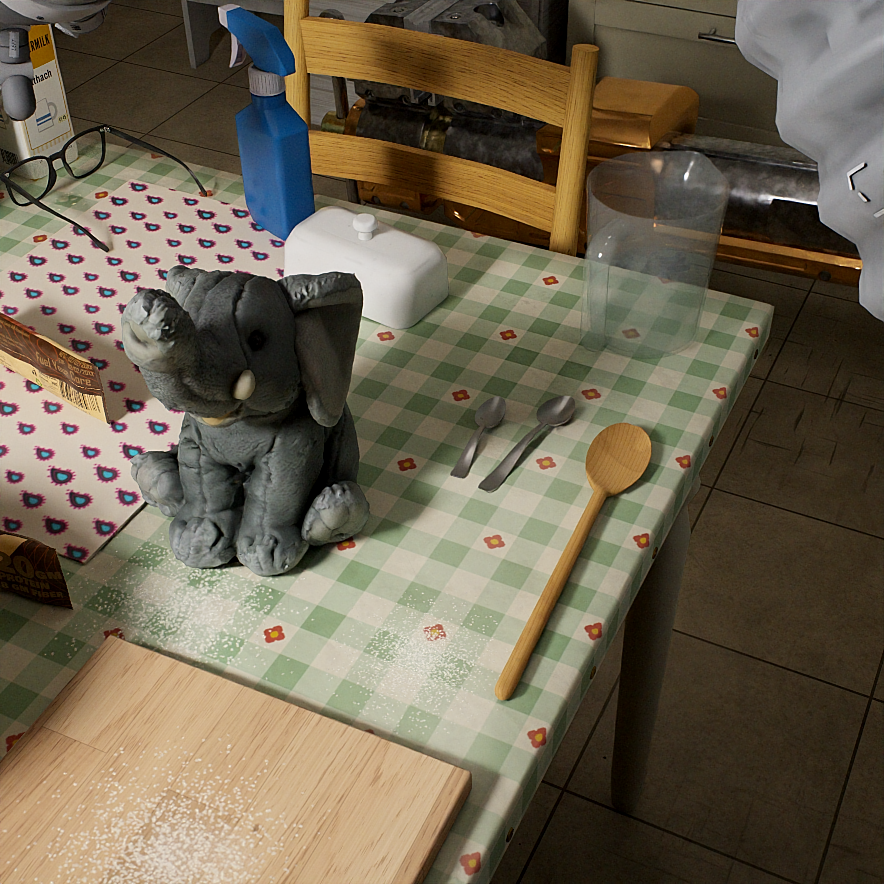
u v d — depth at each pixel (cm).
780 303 254.0
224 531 91.5
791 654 184.5
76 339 115.0
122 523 96.4
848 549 200.8
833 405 228.7
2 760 78.2
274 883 71.6
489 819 76.7
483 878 75.9
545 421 104.7
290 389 84.4
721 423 109.9
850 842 160.8
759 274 262.2
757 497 210.3
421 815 74.8
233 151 306.9
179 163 135.2
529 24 234.5
